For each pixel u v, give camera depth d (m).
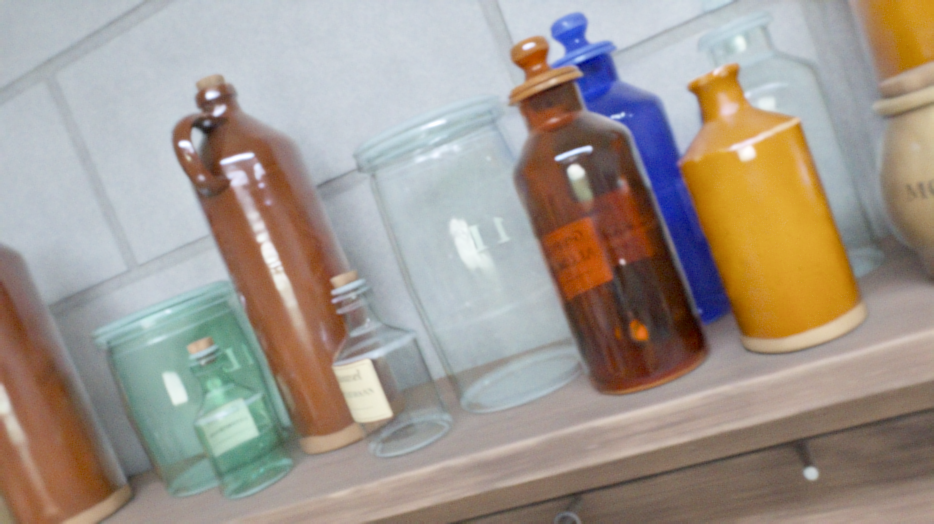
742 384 0.343
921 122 0.333
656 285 0.544
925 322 0.327
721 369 0.370
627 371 0.426
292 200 0.501
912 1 0.384
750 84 0.499
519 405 0.444
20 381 0.557
